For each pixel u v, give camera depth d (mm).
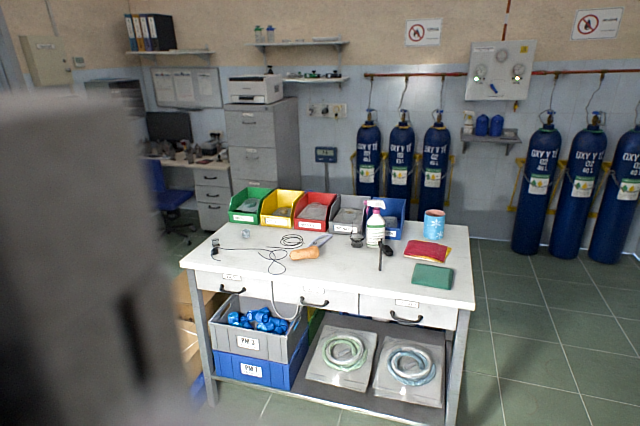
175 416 129
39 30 3245
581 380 2302
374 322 2442
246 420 126
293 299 1740
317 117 3953
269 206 2226
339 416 2101
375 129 3618
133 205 322
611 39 3089
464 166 3729
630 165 3126
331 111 3839
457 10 3289
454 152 3707
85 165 276
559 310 2883
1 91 328
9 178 230
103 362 308
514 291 3105
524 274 3325
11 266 235
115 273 310
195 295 1894
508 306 2932
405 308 1594
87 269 285
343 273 1679
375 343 2206
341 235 2014
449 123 3625
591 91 3242
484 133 3468
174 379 398
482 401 2174
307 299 1718
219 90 4124
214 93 4157
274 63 3876
